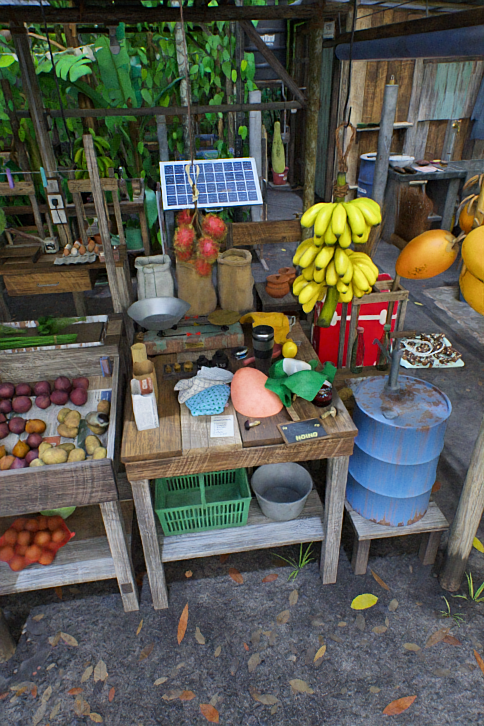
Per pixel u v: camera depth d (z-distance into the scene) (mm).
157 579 1877
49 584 1860
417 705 1665
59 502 1579
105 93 5062
